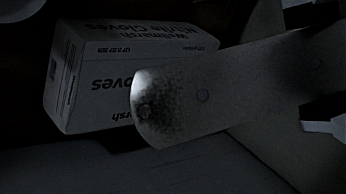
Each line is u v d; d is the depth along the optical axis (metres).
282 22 0.635
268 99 0.160
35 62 0.445
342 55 0.170
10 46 0.415
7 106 0.453
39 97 0.474
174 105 0.148
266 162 0.670
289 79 0.163
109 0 0.461
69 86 0.420
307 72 0.165
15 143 0.490
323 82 0.167
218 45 0.528
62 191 0.458
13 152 0.489
